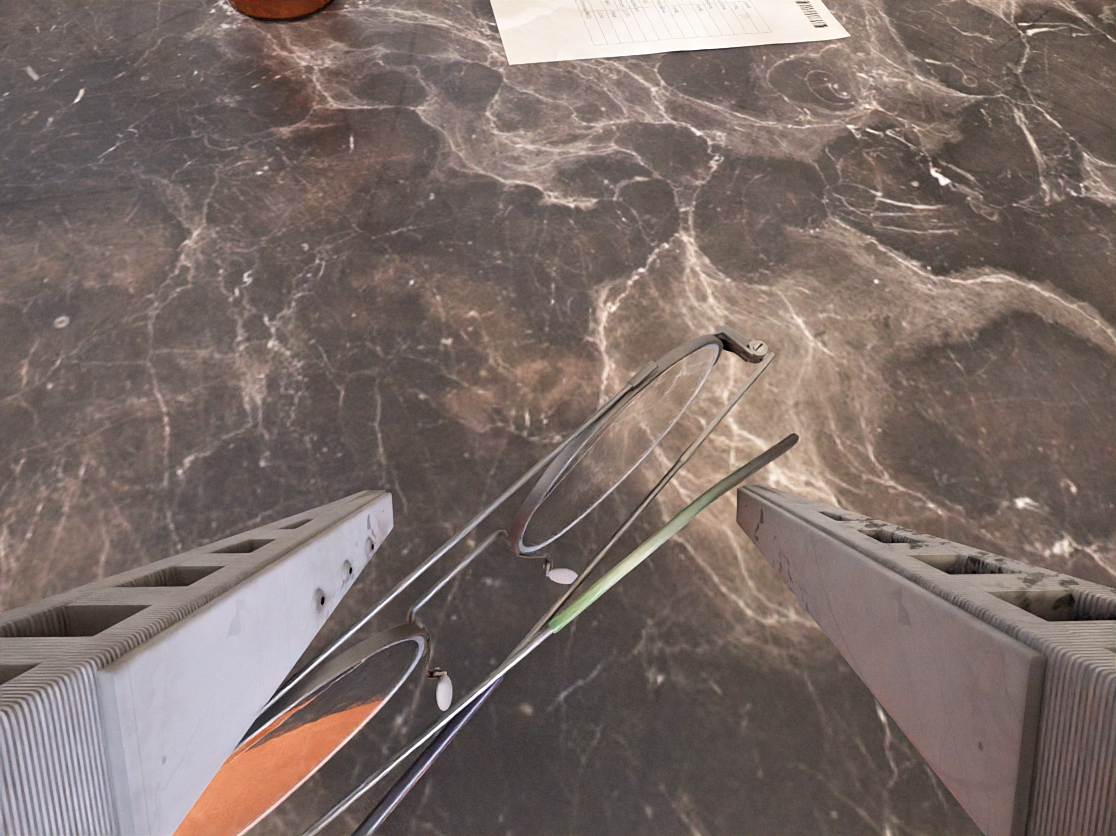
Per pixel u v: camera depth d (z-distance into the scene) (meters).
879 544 0.059
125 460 0.193
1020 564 0.052
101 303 0.223
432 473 0.197
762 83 0.314
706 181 0.274
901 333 0.237
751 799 0.157
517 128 0.285
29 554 0.177
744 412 0.215
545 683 0.168
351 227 0.248
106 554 0.178
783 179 0.277
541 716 0.164
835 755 0.163
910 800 0.159
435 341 0.222
